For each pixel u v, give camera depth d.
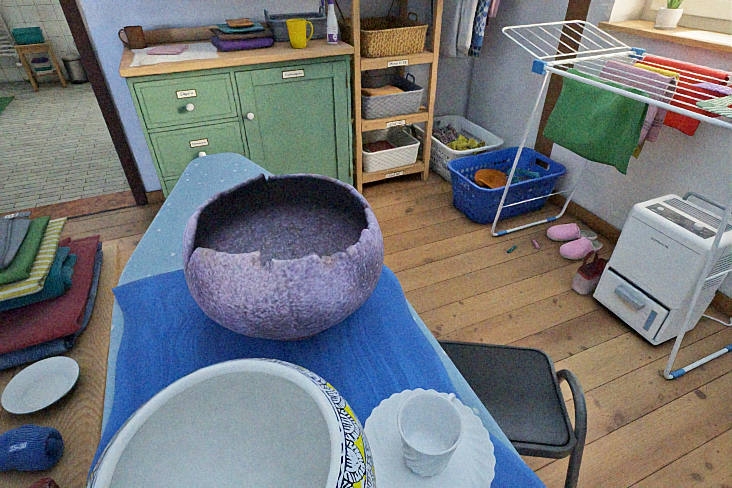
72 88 4.577
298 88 2.047
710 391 1.471
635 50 1.783
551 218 2.345
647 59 1.688
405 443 0.353
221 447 0.380
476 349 1.128
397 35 2.179
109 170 2.932
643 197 1.993
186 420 0.364
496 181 2.385
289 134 2.156
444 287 1.921
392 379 0.468
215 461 0.375
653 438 1.336
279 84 2.002
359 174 2.527
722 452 1.298
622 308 1.683
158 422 0.343
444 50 2.440
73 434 0.578
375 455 0.388
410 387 0.459
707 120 1.134
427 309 1.808
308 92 2.077
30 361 0.664
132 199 2.589
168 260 0.648
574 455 0.943
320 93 2.104
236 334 0.524
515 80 2.581
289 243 0.590
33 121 3.750
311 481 0.368
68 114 3.890
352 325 0.534
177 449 0.360
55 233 0.766
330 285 0.408
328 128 2.222
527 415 0.971
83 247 0.851
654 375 1.527
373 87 2.680
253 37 1.979
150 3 2.045
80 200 2.585
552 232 2.197
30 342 0.652
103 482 0.259
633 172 2.010
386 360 0.489
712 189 1.711
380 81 2.679
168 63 1.769
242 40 1.950
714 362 1.570
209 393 0.369
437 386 0.460
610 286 1.711
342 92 2.138
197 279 0.416
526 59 2.460
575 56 2.151
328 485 0.256
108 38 2.054
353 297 0.434
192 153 2.010
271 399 0.387
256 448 0.387
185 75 1.822
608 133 1.475
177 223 0.733
